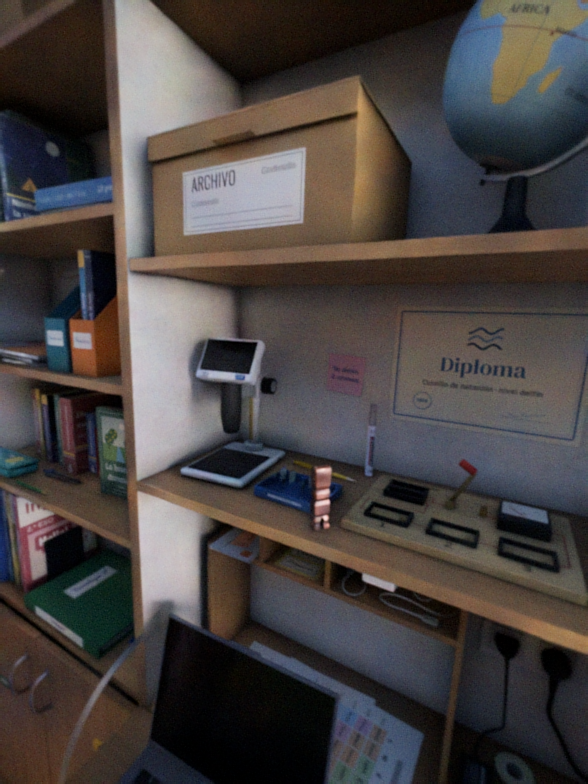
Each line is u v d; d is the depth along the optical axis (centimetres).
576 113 38.7
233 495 62.2
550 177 55.3
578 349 56.6
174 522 75.6
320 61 69.0
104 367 75.1
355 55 66.0
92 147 101.7
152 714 74.0
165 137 54.8
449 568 45.5
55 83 79.3
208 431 81.3
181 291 70.0
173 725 65.4
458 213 61.8
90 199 71.5
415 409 69.6
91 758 66.3
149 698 75.4
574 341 56.7
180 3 57.9
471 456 66.2
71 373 78.2
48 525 108.7
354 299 72.4
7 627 101.1
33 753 105.0
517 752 69.5
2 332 110.2
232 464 70.3
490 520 54.3
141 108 58.6
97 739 85.3
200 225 54.7
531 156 43.5
